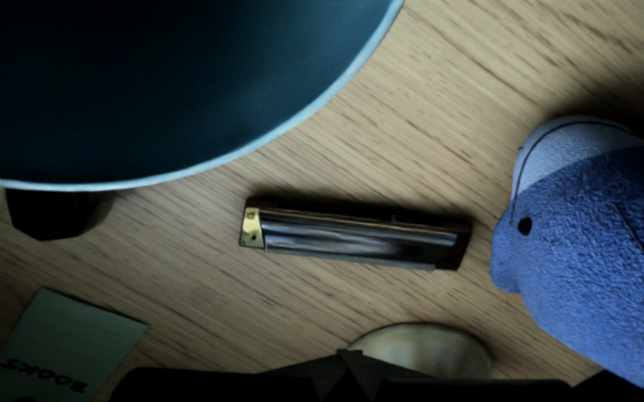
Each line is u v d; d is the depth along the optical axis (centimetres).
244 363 40.4
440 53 30.2
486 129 32.2
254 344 39.6
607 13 29.2
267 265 36.5
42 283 37.3
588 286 25.1
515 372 40.7
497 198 34.2
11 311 38.4
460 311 38.2
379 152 32.9
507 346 39.6
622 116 31.8
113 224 35.2
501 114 31.8
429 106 31.6
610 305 24.7
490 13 29.2
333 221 33.1
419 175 33.5
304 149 32.8
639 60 30.3
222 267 36.6
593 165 26.7
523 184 29.1
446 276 36.9
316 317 38.5
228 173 33.5
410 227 33.5
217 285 37.3
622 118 31.8
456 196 34.2
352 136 32.4
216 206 34.6
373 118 31.9
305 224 33.0
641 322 24.3
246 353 40.0
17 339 39.4
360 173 33.5
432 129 32.2
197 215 34.9
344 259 34.0
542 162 28.2
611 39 29.8
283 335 39.2
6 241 35.8
